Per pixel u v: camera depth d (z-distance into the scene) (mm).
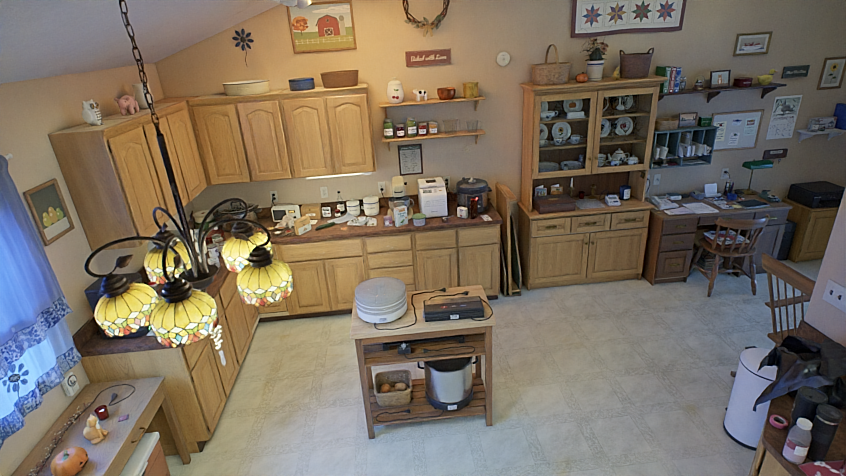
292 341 4309
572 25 4256
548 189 4865
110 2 1937
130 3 2076
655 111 4293
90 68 3109
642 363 3739
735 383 2962
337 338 4307
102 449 2385
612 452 2994
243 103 4009
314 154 4225
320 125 4128
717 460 2893
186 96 4256
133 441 2508
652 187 4970
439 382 3137
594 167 4459
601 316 4360
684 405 3313
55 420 2611
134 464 2664
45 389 2492
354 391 3655
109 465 2292
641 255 4775
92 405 2687
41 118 2710
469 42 4265
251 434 3322
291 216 4529
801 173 5043
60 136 2752
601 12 4239
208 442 3280
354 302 3184
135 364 2889
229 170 4221
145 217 3127
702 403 3319
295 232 4320
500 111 4531
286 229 4402
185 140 3851
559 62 4308
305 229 4301
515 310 4541
